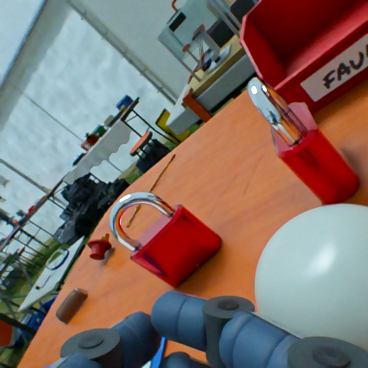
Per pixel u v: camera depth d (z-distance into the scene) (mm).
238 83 660
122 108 3440
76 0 3246
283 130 152
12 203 5709
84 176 4443
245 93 439
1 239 6327
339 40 213
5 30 3385
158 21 3247
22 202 5634
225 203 267
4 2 3069
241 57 629
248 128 342
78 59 3677
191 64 3477
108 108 4036
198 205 306
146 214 413
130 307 272
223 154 347
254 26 372
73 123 4290
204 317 90
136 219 432
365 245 84
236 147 332
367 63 222
